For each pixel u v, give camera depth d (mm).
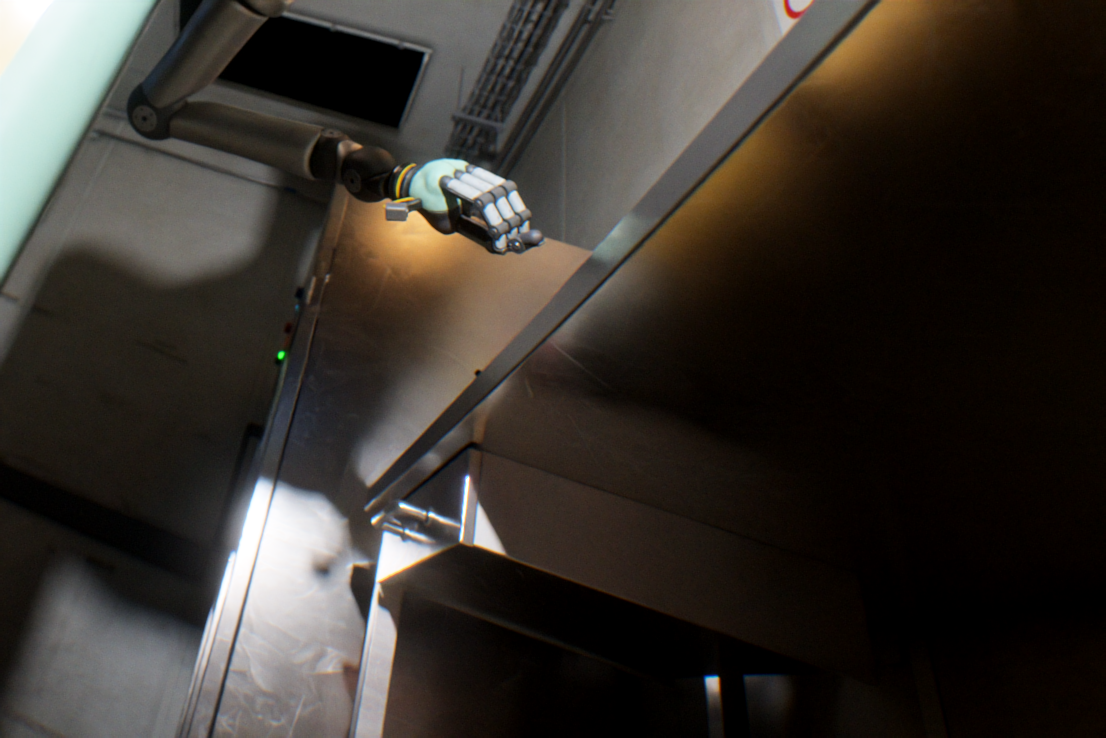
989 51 334
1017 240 403
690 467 746
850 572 799
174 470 3208
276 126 1073
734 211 467
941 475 600
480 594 1022
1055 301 424
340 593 1489
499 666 1401
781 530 783
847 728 898
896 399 547
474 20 3126
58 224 4044
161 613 2841
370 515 1590
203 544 3010
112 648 2759
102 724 2598
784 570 802
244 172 4289
